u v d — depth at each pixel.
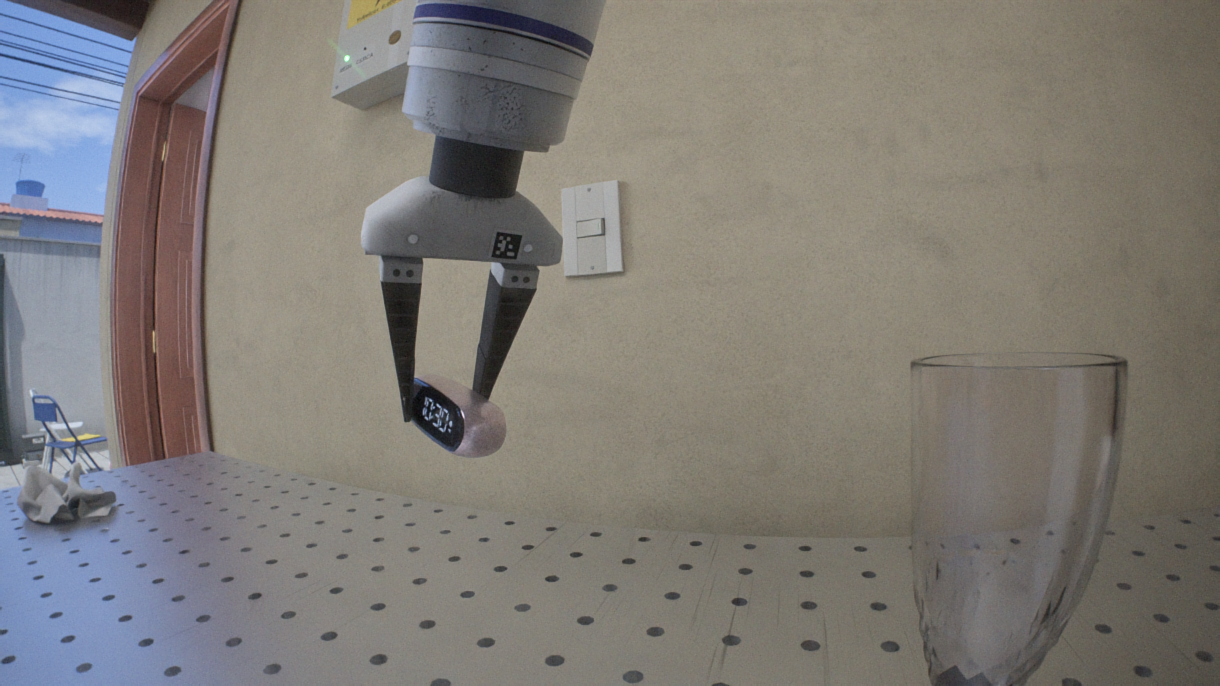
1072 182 0.396
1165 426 0.354
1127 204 0.368
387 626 0.291
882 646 0.241
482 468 0.685
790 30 0.510
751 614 0.300
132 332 1.356
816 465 0.523
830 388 0.516
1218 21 0.261
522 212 0.267
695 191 0.564
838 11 0.486
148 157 1.368
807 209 0.518
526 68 0.202
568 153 0.621
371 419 0.764
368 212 0.247
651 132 0.580
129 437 1.320
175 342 1.501
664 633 0.287
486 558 0.413
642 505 0.600
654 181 0.581
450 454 0.705
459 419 0.287
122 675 0.175
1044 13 0.384
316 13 0.829
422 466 0.727
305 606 0.304
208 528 0.433
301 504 0.540
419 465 0.729
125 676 0.175
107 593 0.256
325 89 0.805
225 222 0.946
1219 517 0.225
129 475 0.588
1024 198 0.422
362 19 0.670
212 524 0.442
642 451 0.598
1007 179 0.429
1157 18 0.311
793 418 0.532
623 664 0.256
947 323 0.465
